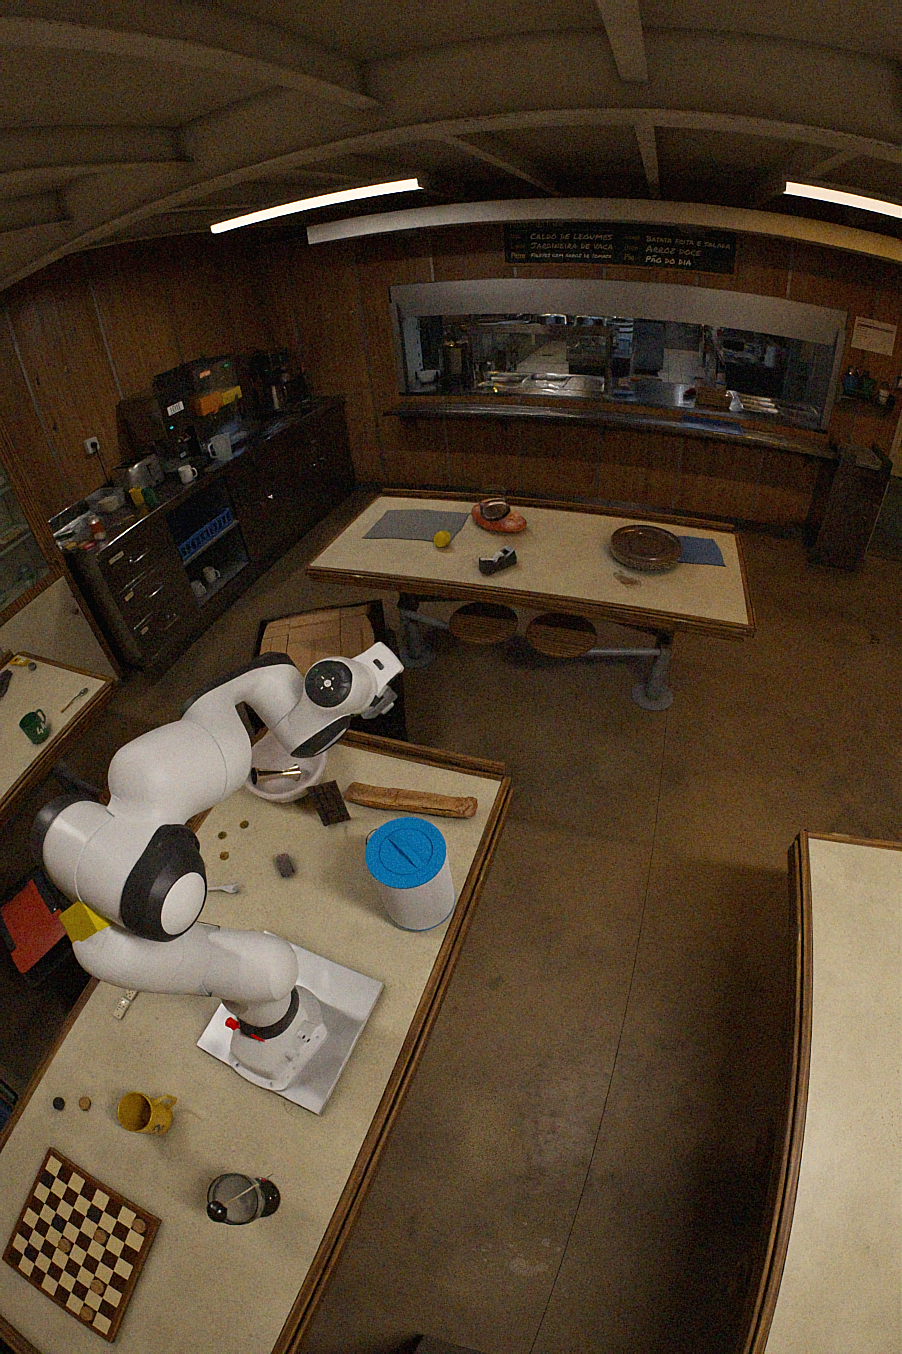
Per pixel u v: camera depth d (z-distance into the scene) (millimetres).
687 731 2437
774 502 3616
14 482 1983
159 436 2816
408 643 2862
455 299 3409
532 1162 1229
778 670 2695
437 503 2653
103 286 2355
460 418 4004
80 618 2530
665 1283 902
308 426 3798
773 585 3291
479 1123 1330
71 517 2641
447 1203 1148
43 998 1567
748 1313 480
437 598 2746
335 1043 908
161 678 2967
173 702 2805
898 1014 820
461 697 2703
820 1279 481
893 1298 404
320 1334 828
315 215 3150
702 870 1915
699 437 3515
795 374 4500
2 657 1932
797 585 3283
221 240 3053
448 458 4264
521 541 2308
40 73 446
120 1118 712
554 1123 1314
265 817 1341
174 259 2753
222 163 1039
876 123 600
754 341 6162
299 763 1457
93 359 2483
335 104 893
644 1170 1172
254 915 1136
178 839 491
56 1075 814
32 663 1882
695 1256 948
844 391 2888
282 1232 640
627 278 2953
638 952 1709
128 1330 442
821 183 1322
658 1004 1563
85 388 2499
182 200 1151
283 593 3538
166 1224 622
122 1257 547
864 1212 551
